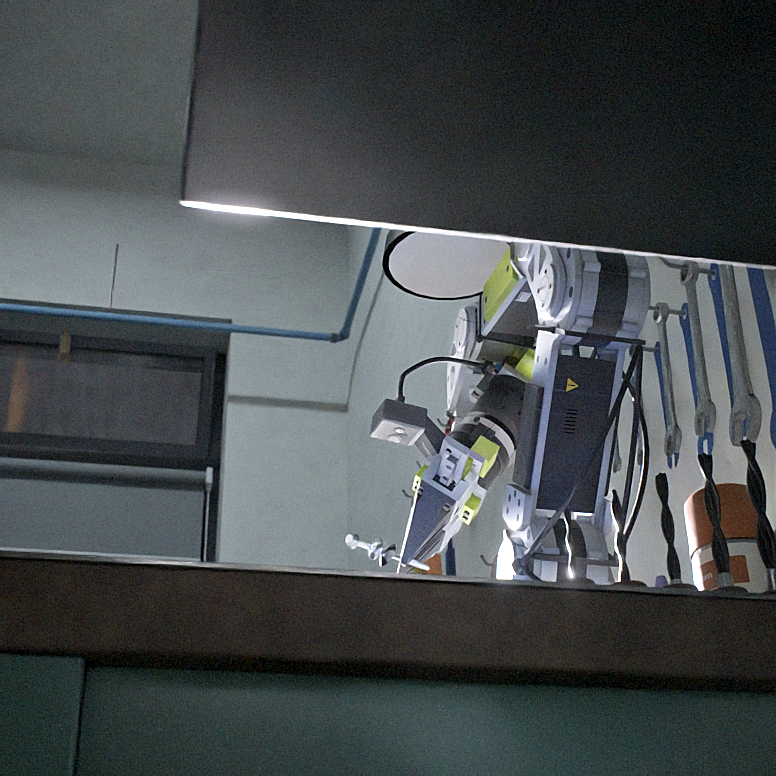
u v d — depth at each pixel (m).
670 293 1.564
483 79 0.418
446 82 0.419
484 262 1.381
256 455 4.100
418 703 0.645
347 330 4.074
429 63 0.411
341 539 4.012
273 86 0.419
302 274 4.501
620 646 0.660
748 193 0.473
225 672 0.633
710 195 0.473
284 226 4.593
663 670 0.659
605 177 0.463
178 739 0.612
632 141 0.446
